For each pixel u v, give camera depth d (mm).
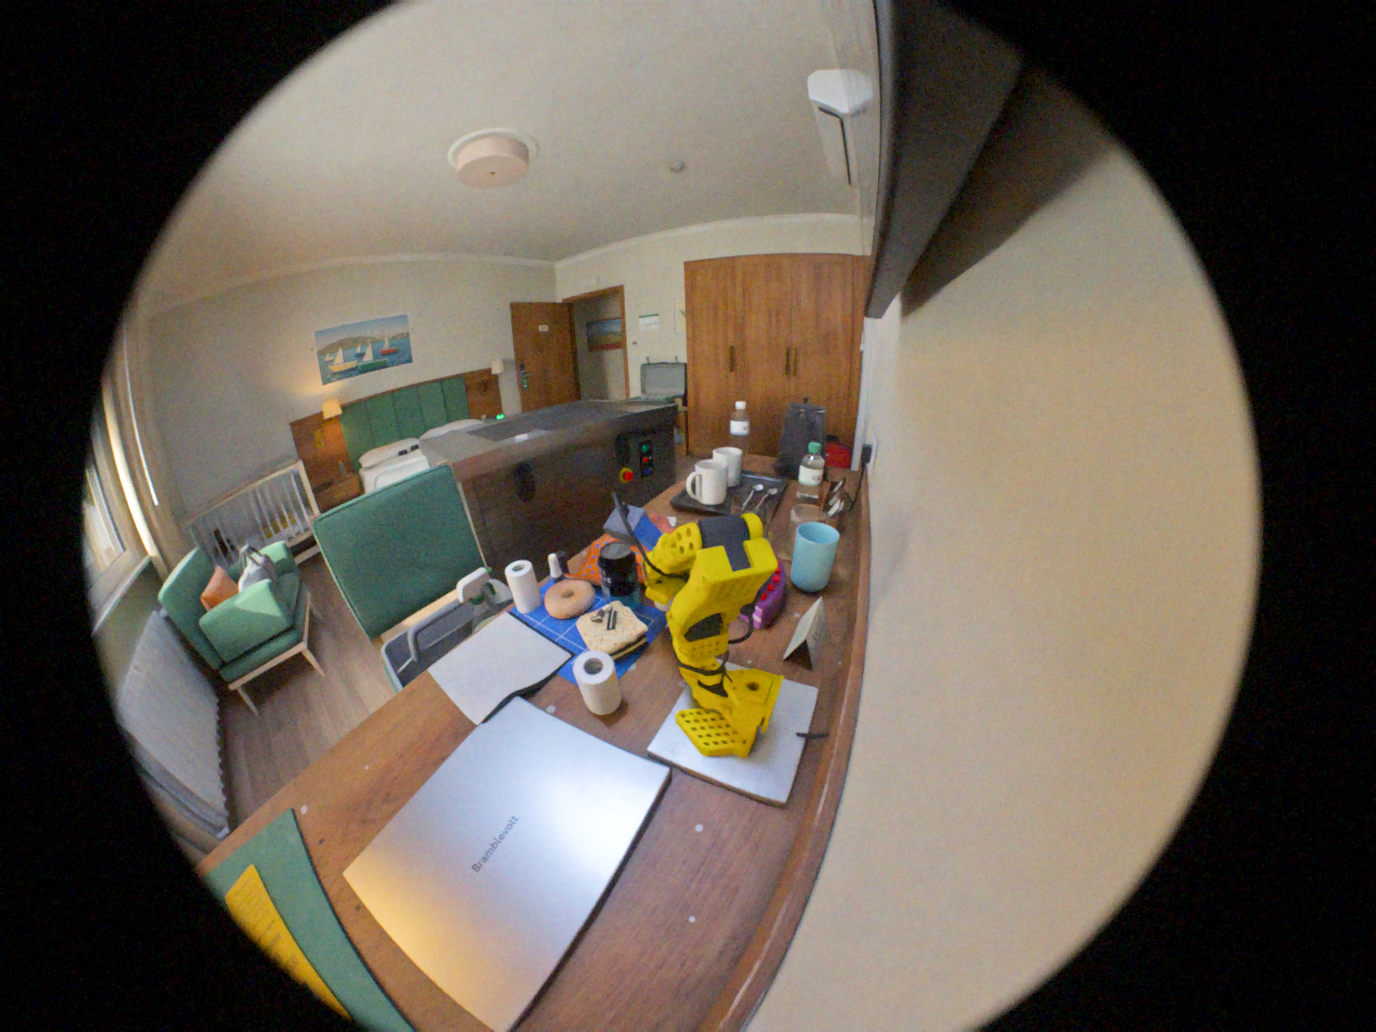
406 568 748
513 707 350
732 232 2900
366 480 2078
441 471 808
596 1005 88
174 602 401
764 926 138
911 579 237
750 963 105
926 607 183
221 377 1061
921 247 120
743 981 90
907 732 144
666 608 525
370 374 2414
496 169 1235
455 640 689
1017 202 54
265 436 1606
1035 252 56
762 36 439
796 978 72
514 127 992
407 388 2804
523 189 1769
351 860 143
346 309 1959
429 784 244
